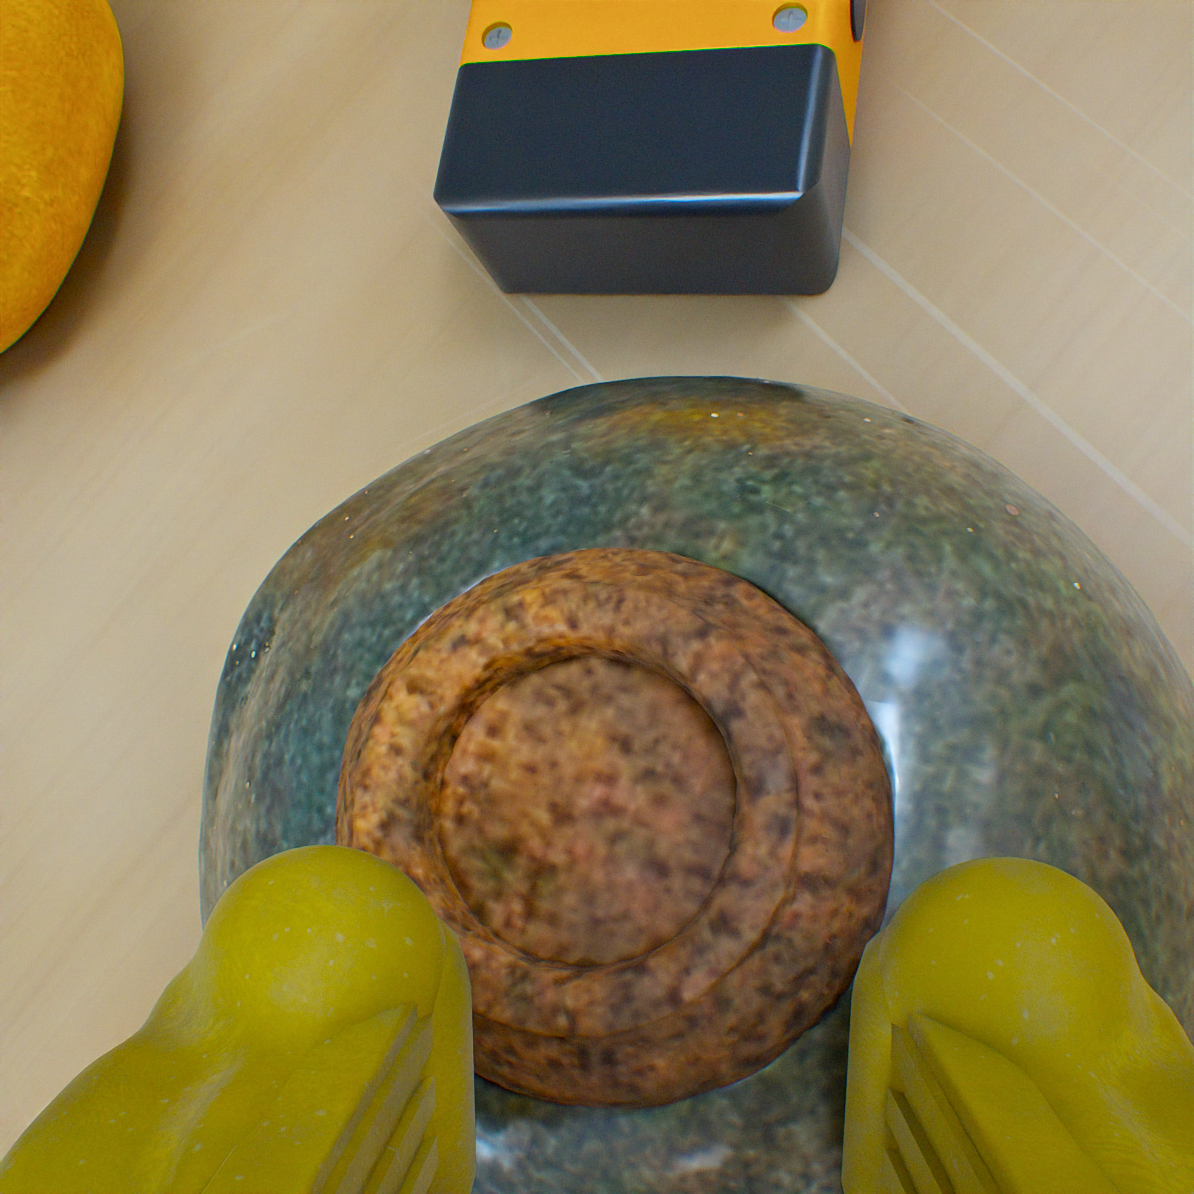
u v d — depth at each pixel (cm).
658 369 19.8
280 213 22.8
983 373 18.3
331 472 21.0
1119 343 17.9
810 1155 10.3
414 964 8.8
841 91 18.3
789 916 9.9
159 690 20.8
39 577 22.1
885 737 10.8
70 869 20.4
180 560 21.4
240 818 13.4
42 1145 7.4
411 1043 8.6
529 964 10.5
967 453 13.6
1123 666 12.0
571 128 18.0
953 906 8.7
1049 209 18.7
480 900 11.1
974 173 19.2
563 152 18.0
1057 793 10.9
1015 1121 7.4
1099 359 17.9
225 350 22.3
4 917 20.5
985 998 8.3
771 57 17.4
